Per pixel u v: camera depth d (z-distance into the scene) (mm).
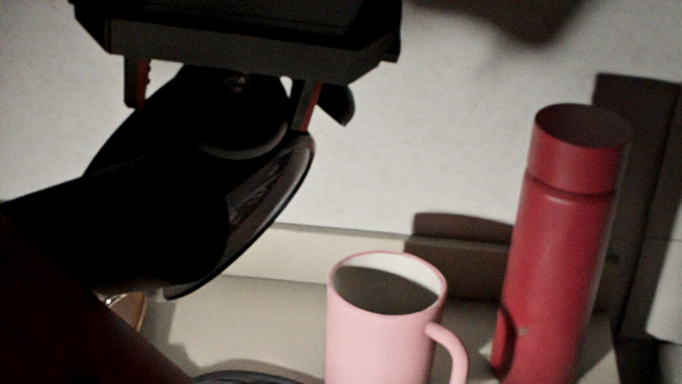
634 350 1018
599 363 930
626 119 884
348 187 955
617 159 771
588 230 800
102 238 298
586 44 851
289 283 1003
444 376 913
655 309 981
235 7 408
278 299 985
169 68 908
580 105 807
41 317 275
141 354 300
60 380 277
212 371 911
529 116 894
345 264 861
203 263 306
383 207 962
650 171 908
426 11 852
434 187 944
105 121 945
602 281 963
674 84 860
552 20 843
